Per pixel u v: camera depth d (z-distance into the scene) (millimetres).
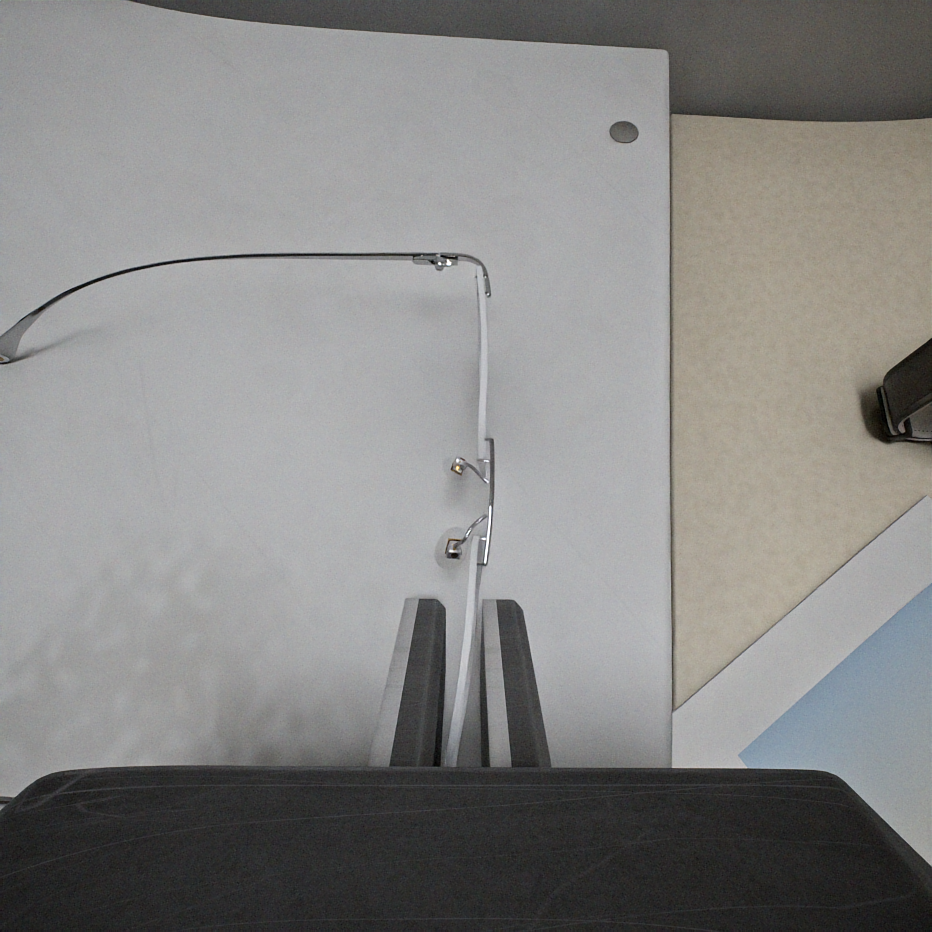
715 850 62
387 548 169
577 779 69
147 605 165
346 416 183
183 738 153
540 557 168
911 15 249
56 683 158
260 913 56
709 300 242
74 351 192
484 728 108
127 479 177
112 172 217
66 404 186
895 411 204
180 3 269
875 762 183
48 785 68
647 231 205
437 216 209
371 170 216
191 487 176
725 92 277
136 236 208
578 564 167
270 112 226
